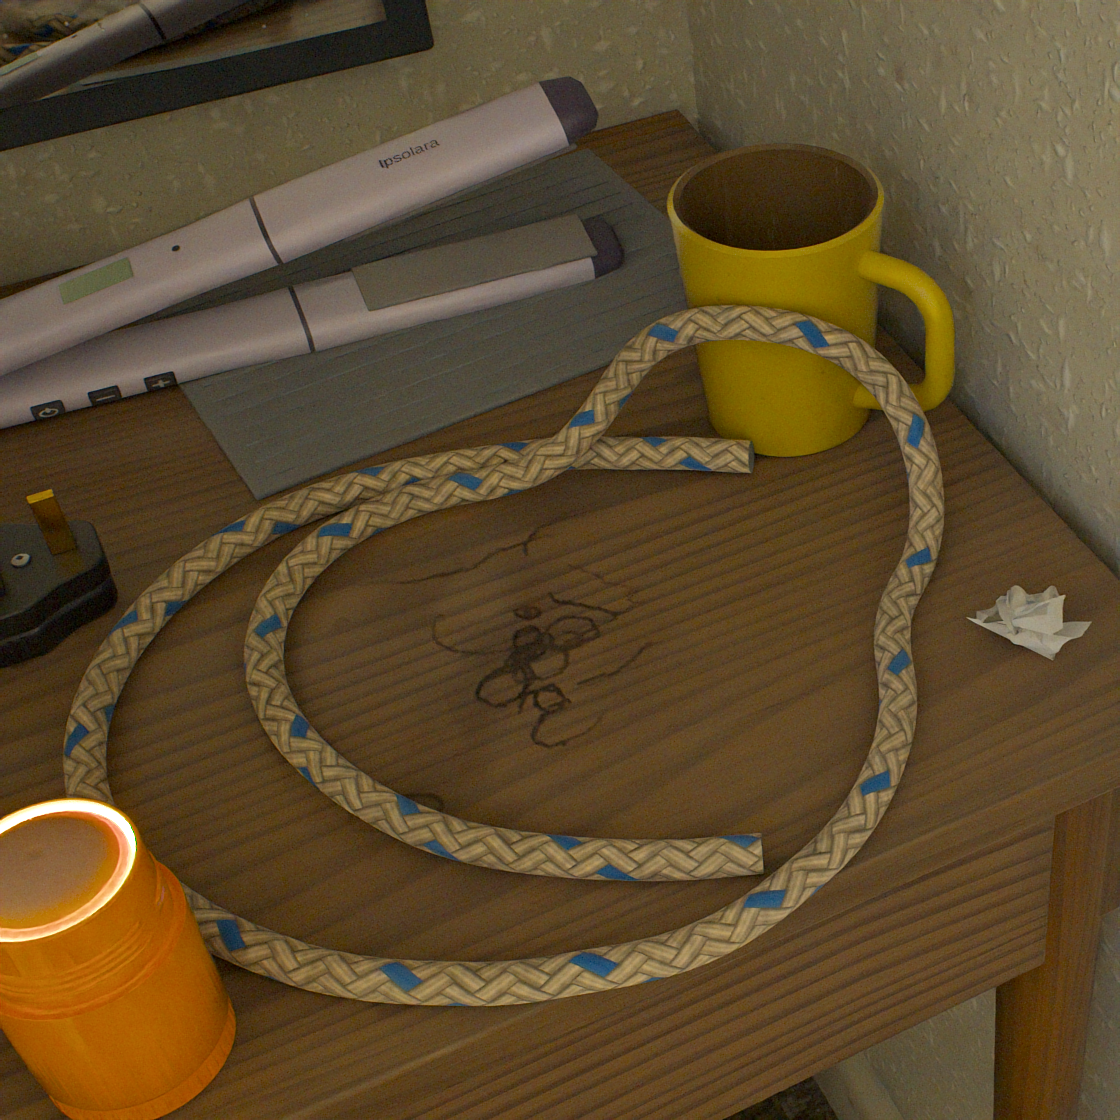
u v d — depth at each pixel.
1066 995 0.691
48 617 0.573
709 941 0.490
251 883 0.514
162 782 0.541
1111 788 0.561
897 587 0.586
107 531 0.624
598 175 0.791
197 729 0.557
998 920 0.603
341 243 0.751
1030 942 0.623
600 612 0.595
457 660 0.579
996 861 0.580
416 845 0.516
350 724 0.559
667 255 0.745
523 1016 0.483
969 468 0.649
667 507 0.633
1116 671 0.575
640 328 0.705
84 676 0.559
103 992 0.424
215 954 0.489
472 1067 0.484
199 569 0.596
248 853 0.522
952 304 0.678
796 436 0.644
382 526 0.618
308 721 0.559
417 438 0.660
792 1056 0.591
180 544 0.619
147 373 0.669
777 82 0.754
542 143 0.667
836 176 0.635
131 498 0.637
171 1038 0.445
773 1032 0.576
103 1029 0.428
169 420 0.669
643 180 0.793
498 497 0.633
